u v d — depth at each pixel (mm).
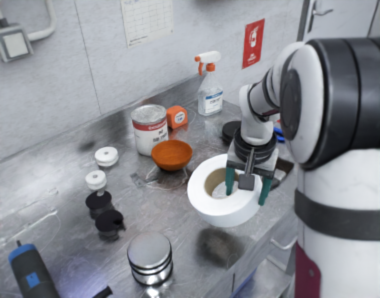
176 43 1180
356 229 150
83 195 848
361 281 154
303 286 182
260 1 1433
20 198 847
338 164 152
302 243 187
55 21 813
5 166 821
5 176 832
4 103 838
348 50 147
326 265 162
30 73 853
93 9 901
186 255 688
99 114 1070
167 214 784
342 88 140
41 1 798
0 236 747
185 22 1168
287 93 175
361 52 146
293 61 173
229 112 1173
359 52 146
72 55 915
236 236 724
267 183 565
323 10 1891
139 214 787
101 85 1027
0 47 737
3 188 843
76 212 800
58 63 896
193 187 679
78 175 915
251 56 1565
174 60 1210
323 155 154
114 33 981
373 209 150
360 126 143
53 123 964
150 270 595
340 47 149
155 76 1176
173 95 1158
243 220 635
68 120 996
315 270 167
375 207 149
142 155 981
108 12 937
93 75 991
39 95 896
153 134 926
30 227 766
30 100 884
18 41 747
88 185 868
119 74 1058
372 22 2609
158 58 1149
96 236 737
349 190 151
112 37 982
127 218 778
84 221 775
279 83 248
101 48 971
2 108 840
